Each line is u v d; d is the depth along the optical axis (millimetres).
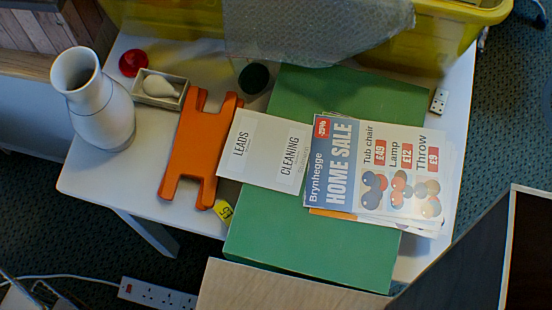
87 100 714
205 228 837
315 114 836
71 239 1549
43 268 1514
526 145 1668
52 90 1050
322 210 784
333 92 853
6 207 1581
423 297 383
